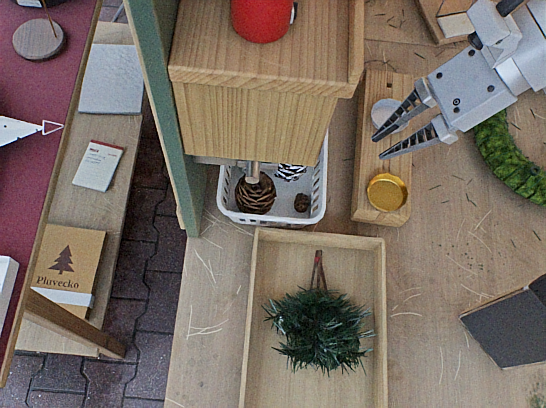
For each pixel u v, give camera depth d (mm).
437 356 653
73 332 957
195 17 368
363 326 657
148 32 319
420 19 862
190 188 549
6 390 1364
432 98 490
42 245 1223
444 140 481
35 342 1167
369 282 679
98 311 1200
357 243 674
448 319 672
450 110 464
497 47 382
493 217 730
